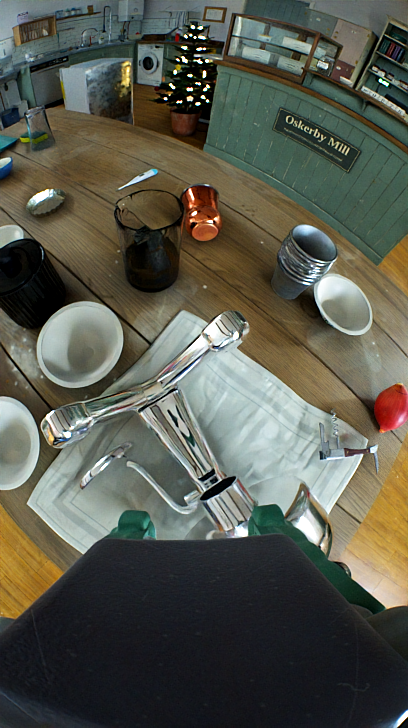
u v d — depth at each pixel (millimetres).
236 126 1446
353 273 513
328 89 831
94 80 1125
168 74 1281
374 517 1103
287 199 567
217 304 441
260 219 525
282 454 376
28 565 856
